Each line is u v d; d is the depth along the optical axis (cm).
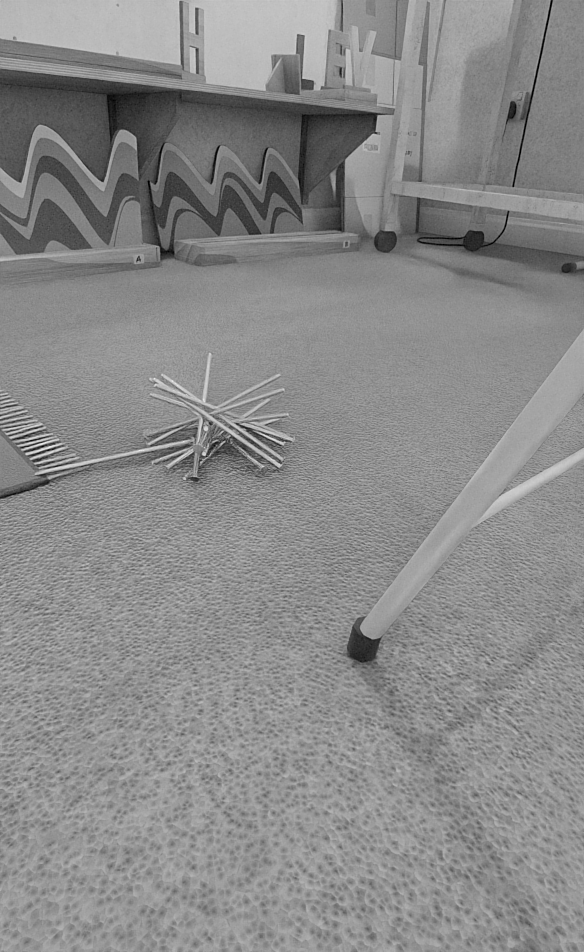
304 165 190.4
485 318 110.4
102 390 70.3
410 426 64.6
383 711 31.3
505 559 43.8
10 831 25.0
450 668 34.2
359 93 156.4
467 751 29.4
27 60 102.5
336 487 52.2
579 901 23.4
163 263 147.4
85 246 133.2
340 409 68.1
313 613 37.8
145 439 59.1
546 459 58.9
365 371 80.3
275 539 44.9
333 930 22.3
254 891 23.4
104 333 91.2
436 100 215.9
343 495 51.0
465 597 39.8
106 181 130.7
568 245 196.0
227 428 54.5
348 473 54.6
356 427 63.8
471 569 42.6
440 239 215.9
